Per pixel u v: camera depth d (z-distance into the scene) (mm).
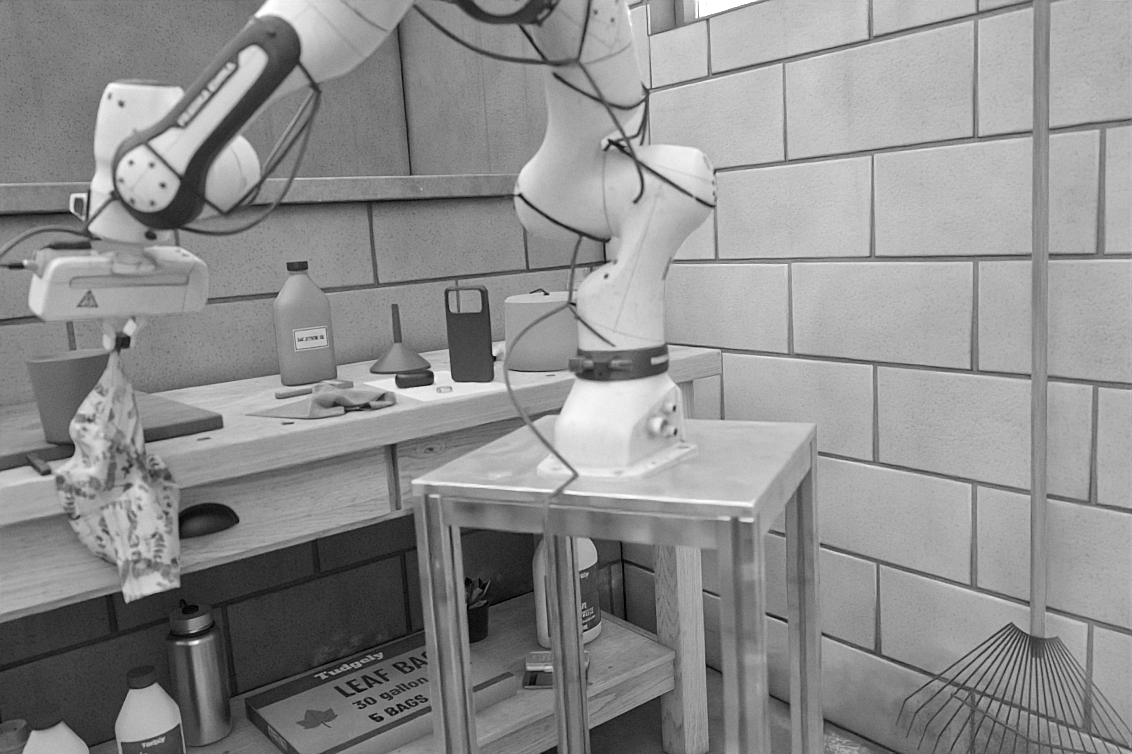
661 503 994
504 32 2622
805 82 1838
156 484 1182
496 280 2203
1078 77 1438
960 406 1673
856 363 1842
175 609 1810
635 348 1140
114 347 1117
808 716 1333
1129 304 1426
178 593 1811
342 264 1963
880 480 1832
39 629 1667
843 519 1917
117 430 1105
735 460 1127
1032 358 1491
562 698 1507
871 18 1709
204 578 1840
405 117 3139
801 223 1895
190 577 1823
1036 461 1511
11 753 1401
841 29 1756
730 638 986
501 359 1841
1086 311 1478
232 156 1008
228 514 1287
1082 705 1575
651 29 2168
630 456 1084
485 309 1561
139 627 1776
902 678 1858
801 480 1206
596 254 2382
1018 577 1632
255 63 900
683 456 1145
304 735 1577
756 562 965
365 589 2059
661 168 1094
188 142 917
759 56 1917
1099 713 1554
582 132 1053
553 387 1563
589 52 990
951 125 1612
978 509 1675
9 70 2422
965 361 1654
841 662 1975
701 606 1900
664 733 1954
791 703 1341
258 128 2828
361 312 1997
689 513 982
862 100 1743
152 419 1321
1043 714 1637
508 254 2217
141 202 928
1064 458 1539
